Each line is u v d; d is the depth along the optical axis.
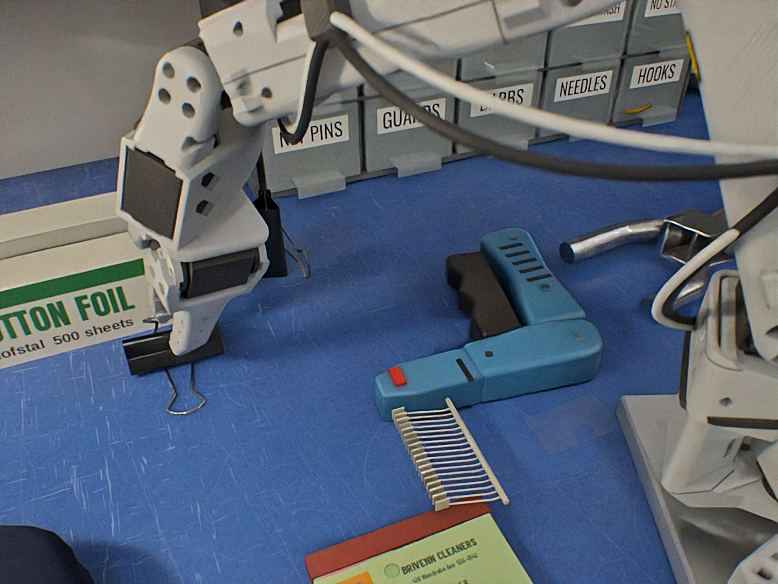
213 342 0.359
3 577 0.219
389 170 0.533
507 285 0.397
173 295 0.273
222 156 0.242
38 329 0.357
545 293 0.374
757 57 0.145
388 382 0.320
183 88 0.215
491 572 0.254
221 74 0.207
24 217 0.394
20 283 0.341
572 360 0.333
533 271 0.391
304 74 0.189
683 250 0.444
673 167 0.132
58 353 0.371
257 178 0.490
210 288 0.283
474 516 0.274
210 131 0.227
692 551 0.255
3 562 0.225
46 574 0.224
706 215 0.432
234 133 0.251
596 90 0.567
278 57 0.195
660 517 0.274
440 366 0.329
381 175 0.533
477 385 0.325
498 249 0.410
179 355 0.341
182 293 0.282
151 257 0.273
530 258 0.401
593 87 0.563
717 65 0.151
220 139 0.244
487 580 0.252
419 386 0.318
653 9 0.541
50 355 0.369
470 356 0.333
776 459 0.230
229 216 0.281
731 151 0.137
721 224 0.423
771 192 0.156
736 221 0.164
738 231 0.160
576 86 0.555
